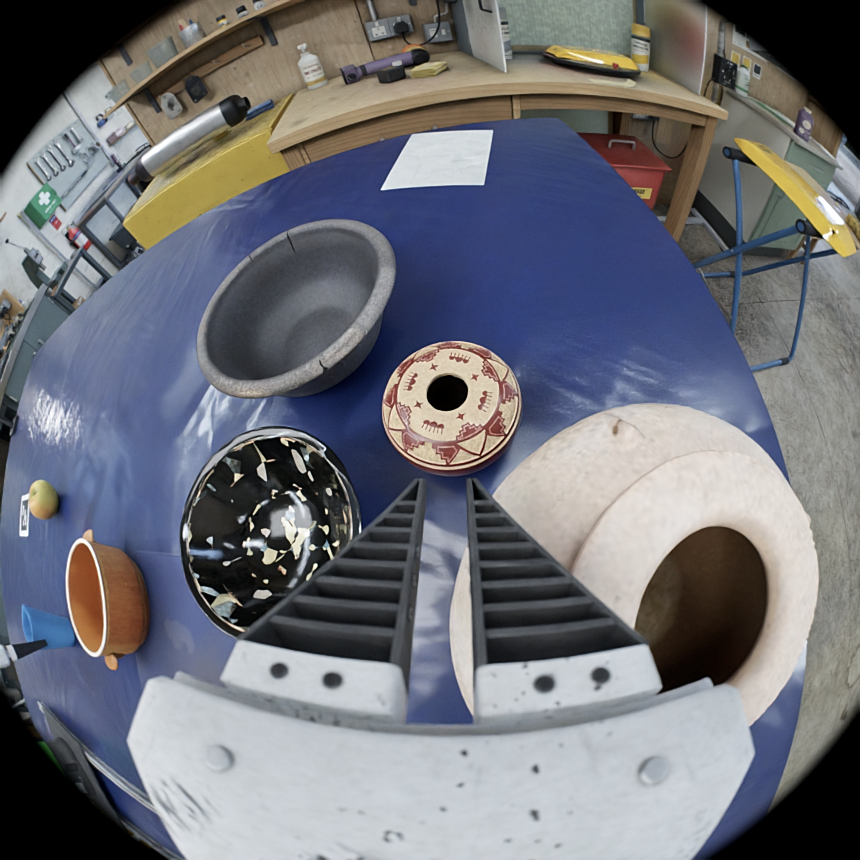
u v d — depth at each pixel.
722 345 0.282
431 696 0.228
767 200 0.860
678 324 0.298
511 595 0.089
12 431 0.523
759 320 1.161
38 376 0.571
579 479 0.157
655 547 0.115
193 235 0.527
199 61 0.506
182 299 0.447
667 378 0.282
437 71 0.593
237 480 0.256
